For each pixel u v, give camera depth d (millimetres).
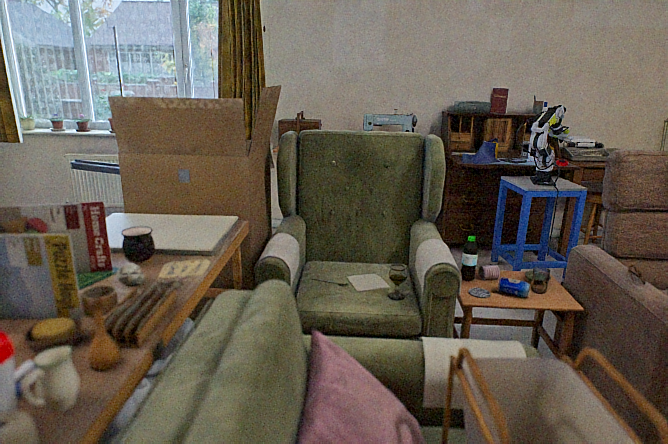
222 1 3539
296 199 2371
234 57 3599
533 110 3619
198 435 628
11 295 1095
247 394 710
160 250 1514
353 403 921
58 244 1062
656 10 3503
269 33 3699
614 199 2027
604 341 1797
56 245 1063
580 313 1984
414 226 2286
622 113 3732
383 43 3675
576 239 2904
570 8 3530
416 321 1784
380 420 939
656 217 2019
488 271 2103
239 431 640
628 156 1992
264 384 756
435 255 1839
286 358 865
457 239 3637
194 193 1920
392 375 1215
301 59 3744
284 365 842
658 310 1535
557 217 4011
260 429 682
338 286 1991
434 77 3729
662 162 1974
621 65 3628
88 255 1353
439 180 2105
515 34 3604
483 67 3687
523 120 3634
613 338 1734
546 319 2677
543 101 3588
